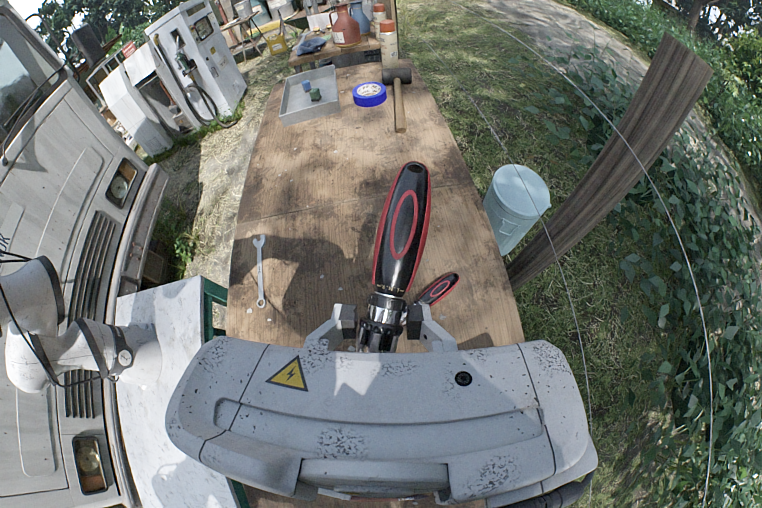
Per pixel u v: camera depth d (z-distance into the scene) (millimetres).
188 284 483
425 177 165
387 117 710
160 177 1269
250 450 58
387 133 675
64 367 138
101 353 236
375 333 141
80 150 596
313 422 80
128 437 274
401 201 158
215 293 533
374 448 70
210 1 3296
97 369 221
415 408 84
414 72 839
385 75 752
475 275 468
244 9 2536
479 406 81
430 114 702
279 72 2770
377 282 154
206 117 2226
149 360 360
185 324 437
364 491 54
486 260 479
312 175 629
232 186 1826
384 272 152
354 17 1020
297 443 70
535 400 78
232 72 2213
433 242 509
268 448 63
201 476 263
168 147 2247
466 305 443
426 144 641
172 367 388
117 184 932
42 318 117
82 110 551
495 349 108
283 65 2880
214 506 224
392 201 162
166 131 2119
